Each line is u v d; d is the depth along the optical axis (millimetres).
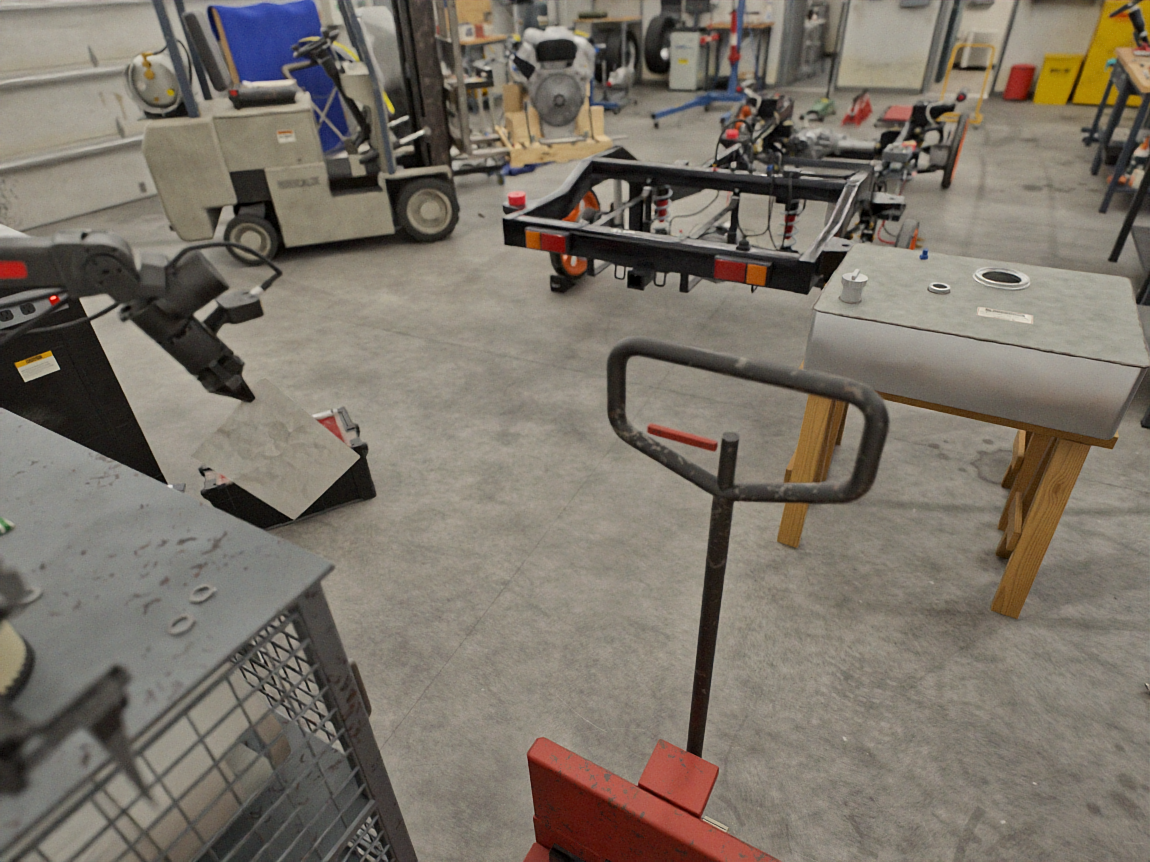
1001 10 10952
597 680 1861
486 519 2428
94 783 778
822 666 1873
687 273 2765
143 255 811
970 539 2261
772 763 1651
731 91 8950
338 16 7560
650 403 3038
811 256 2538
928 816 1537
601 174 3563
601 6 11155
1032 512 1862
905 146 4694
